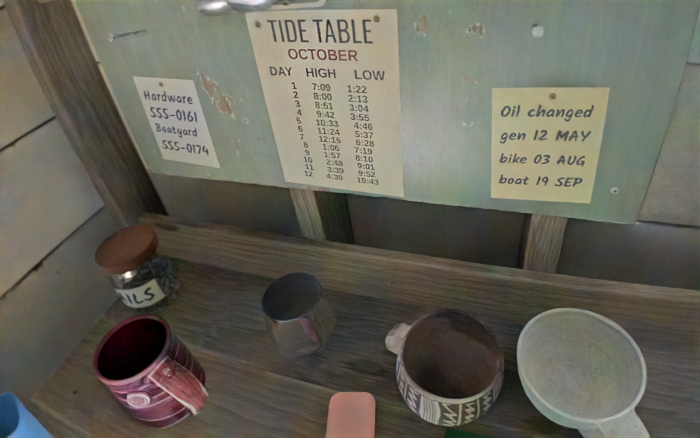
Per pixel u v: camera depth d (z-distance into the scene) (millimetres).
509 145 367
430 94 362
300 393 456
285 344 454
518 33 309
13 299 532
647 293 417
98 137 622
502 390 433
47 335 587
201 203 735
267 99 420
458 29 321
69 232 623
